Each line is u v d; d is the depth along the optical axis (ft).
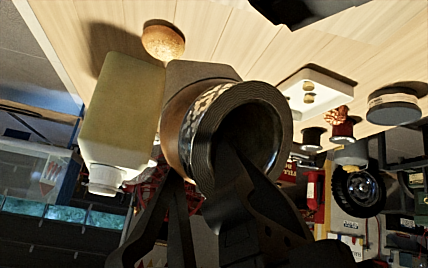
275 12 0.595
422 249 10.862
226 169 0.417
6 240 21.644
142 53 1.718
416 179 6.401
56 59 7.762
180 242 0.552
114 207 24.346
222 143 0.494
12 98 11.775
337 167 10.788
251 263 0.289
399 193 11.704
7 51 7.806
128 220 24.305
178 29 1.442
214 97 0.521
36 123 15.261
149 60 1.783
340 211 10.798
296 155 2.793
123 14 1.404
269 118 0.632
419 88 1.575
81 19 1.500
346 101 1.691
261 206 0.443
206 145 0.508
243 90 0.525
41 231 22.527
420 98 1.669
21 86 10.238
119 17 1.431
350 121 2.092
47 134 17.525
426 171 6.183
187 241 0.561
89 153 1.541
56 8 1.448
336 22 1.171
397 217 10.244
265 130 0.666
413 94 1.570
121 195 24.782
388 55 1.359
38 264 21.821
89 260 22.716
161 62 1.781
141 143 1.657
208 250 25.329
